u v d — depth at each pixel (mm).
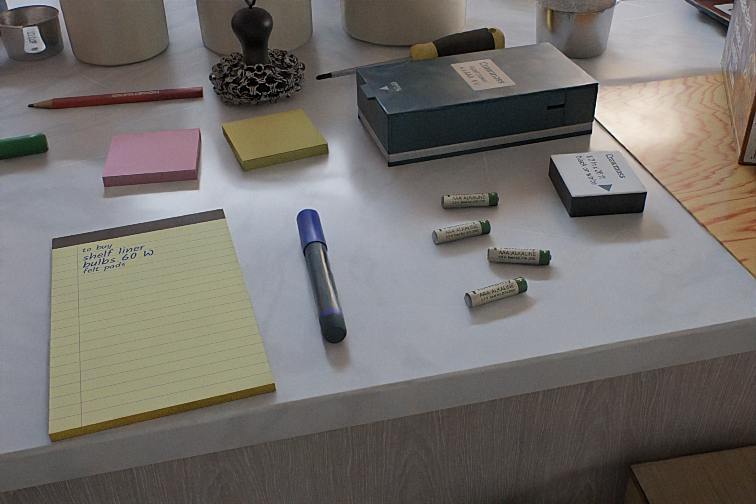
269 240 627
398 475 953
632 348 527
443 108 696
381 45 938
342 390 496
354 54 919
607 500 1072
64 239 623
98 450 474
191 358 512
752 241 606
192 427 481
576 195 631
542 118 729
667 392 978
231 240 616
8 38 912
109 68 905
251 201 673
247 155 716
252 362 508
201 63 909
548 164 710
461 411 917
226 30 899
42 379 511
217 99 833
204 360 511
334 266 598
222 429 487
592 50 888
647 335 529
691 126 754
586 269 588
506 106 712
